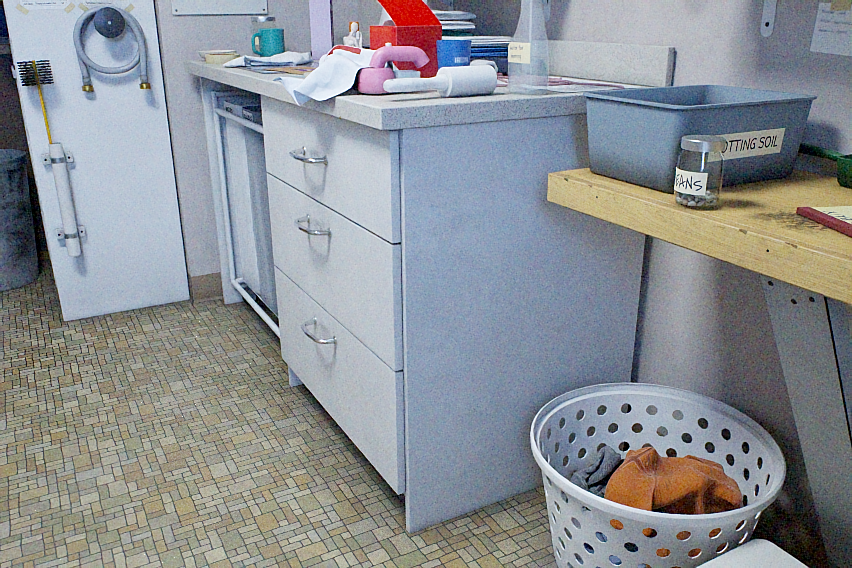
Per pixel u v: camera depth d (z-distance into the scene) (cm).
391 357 139.1
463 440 151.1
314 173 158.2
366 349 149.6
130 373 219.7
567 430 152.1
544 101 133.8
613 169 118.2
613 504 117.7
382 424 149.1
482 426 152.5
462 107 125.9
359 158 135.9
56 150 232.8
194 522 155.3
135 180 254.0
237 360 227.8
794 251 85.9
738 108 107.9
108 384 213.2
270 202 190.8
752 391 144.1
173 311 265.3
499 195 136.6
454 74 129.4
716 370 151.2
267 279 235.2
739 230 92.2
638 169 113.2
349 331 157.3
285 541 149.8
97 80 238.7
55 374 219.1
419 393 141.8
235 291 271.8
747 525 122.1
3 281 284.0
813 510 136.4
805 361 98.4
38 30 226.4
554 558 144.8
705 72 140.6
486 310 143.5
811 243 86.2
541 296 149.4
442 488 152.4
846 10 114.8
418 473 147.9
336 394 171.3
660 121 106.8
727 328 146.9
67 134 239.3
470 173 132.0
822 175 122.0
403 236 129.8
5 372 220.3
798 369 100.9
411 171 126.1
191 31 244.3
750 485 138.8
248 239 246.2
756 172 115.5
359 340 153.0
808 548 138.4
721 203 104.1
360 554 146.1
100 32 227.5
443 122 125.0
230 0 246.5
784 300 93.8
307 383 190.2
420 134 124.7
